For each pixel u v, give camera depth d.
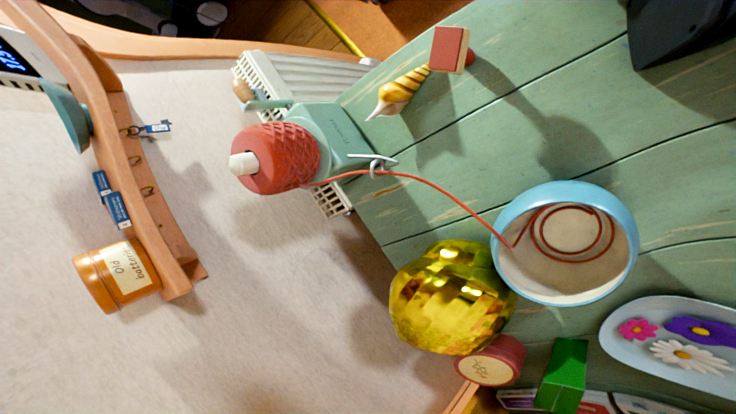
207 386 0.308
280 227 0.516
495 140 0.297
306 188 0.364
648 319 0.248
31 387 0.224
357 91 0.365
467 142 0.315
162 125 0.408
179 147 0.446
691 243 0.211
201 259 0.399
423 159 0.353
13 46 0.276
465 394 0.577
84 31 0.378
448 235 0.373
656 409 0.273
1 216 0.252
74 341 0.244
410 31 1.009
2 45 0.272
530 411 0.399
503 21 0.236
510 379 0.336
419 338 0.268
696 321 0.220
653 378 0.271
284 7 1.266
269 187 0.297
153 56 0.448
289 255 0.503
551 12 0.207
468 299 0.254
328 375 0.435
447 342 0.257
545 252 0.293
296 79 0.570
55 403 0.227
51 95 0.276
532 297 0.248
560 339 0.323
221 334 0.365
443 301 0.258
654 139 0.202
